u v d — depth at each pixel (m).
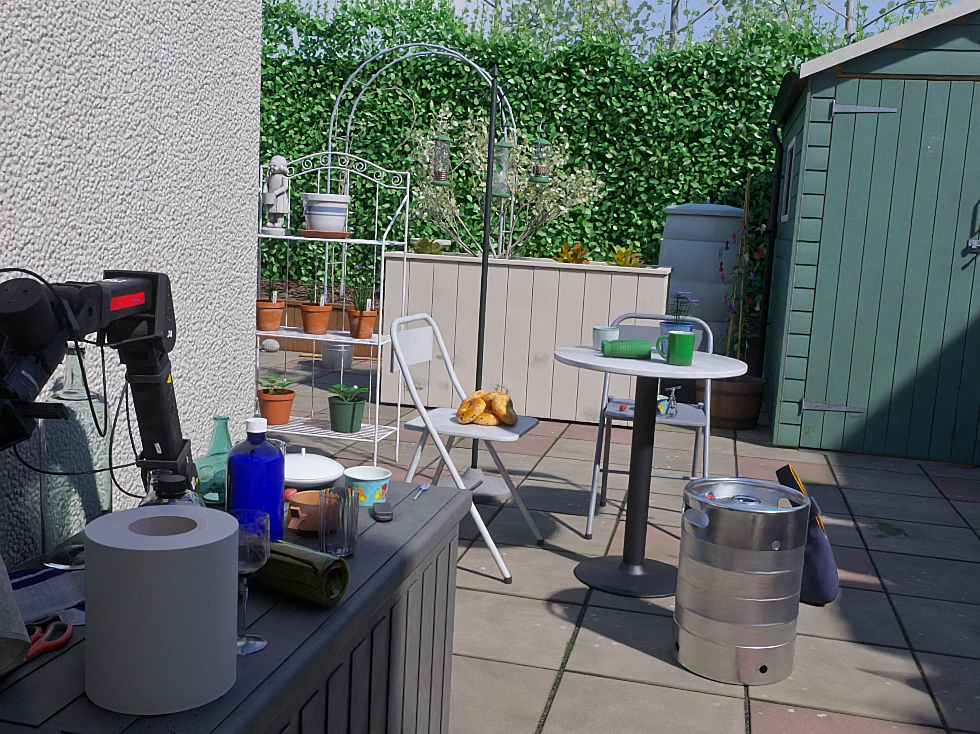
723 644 2.502
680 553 2.621
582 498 4.145
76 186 1.637
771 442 5.469
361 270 8.654
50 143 1.566
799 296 5.195
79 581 1.400
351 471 1.979
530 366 5.672
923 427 5.141
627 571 3.202
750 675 2.501
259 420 1.631
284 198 4.388
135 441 1.871
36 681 1.165
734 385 5.678
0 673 1.153
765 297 6.898
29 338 1.147
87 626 1.117
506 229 8.330
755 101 7.651
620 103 7.983
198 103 1.985
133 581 1.073
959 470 5.037
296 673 1.237
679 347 2.962
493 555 3.127
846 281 5.131
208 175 2.047
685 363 2.970
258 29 2.204
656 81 7.929
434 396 5.826
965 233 4.975
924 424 5.138
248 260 2.252
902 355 5.117
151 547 1.077
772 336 6.483
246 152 2.199
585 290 5.544
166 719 1.090
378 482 1.918
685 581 2.578
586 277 5.533
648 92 7.842
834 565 3.043
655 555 3.472
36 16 1.510
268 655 1.259
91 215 1.682
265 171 8.671
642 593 3.076
